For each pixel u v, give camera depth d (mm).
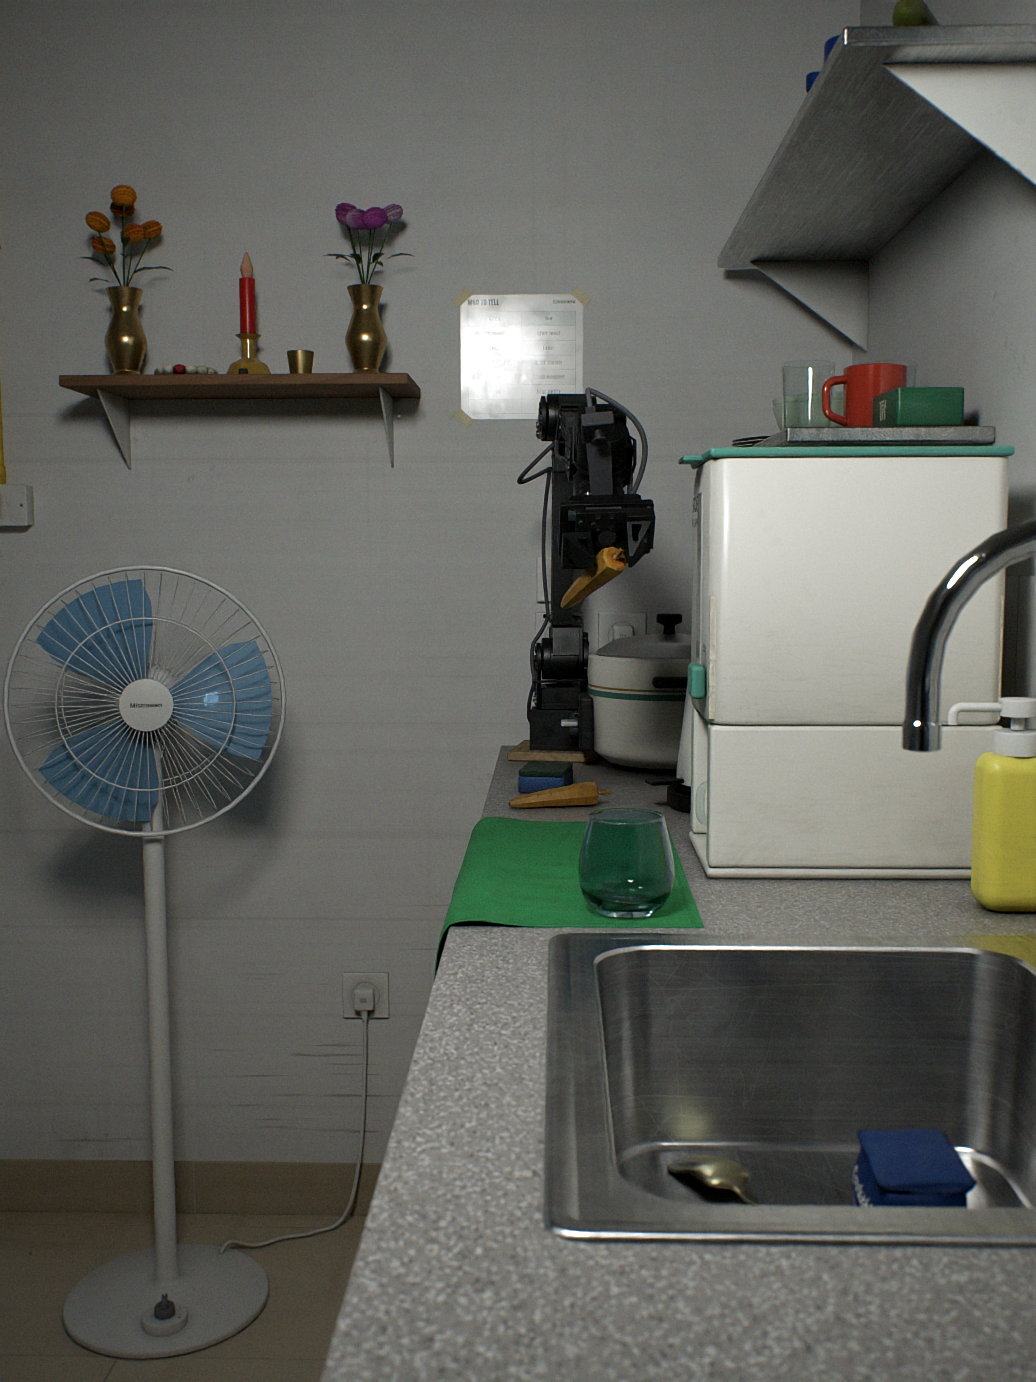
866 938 1185
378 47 2304
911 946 1164
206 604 2413
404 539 2390
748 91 2294
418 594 2400
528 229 2328
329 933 2469
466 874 1422
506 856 1500
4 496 2363
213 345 2365
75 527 2405
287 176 2331
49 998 2498
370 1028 2486
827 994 1163
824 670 1385
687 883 1392
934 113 1460
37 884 2476
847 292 2206
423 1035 960
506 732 2421
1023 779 1253
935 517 1366
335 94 2314
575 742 2226
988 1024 1148
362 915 2464
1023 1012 1114
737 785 1400
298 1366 2055
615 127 2307
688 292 2332
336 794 2442
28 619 2425
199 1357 2080
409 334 2353
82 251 2354
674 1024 1168
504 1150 775
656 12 2285
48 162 2340
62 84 2326
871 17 2194
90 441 2388
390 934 2466
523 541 2385
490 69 2303
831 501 1367
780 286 2326
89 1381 2020
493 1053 925
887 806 1398
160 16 2309
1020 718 1269
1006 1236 669
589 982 1069
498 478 2374
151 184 2339
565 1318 605
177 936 2478
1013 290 1512
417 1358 576
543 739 2235
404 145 2320
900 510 1366
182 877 2466
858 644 1382
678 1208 701
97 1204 2535
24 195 2347
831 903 1316
